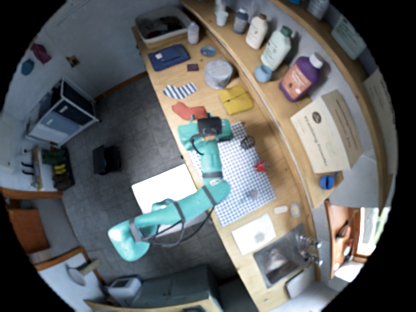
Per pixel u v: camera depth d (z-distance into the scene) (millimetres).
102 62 1400
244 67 557
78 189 1749
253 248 821
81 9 559
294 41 444
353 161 292
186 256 1626
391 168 105
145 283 1409
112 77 1728
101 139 1870
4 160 500
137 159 1826
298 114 458
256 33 487
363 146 327
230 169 912
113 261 1581
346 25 97
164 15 1139
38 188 1191
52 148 1800
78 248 1481
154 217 386
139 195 1074
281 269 881
